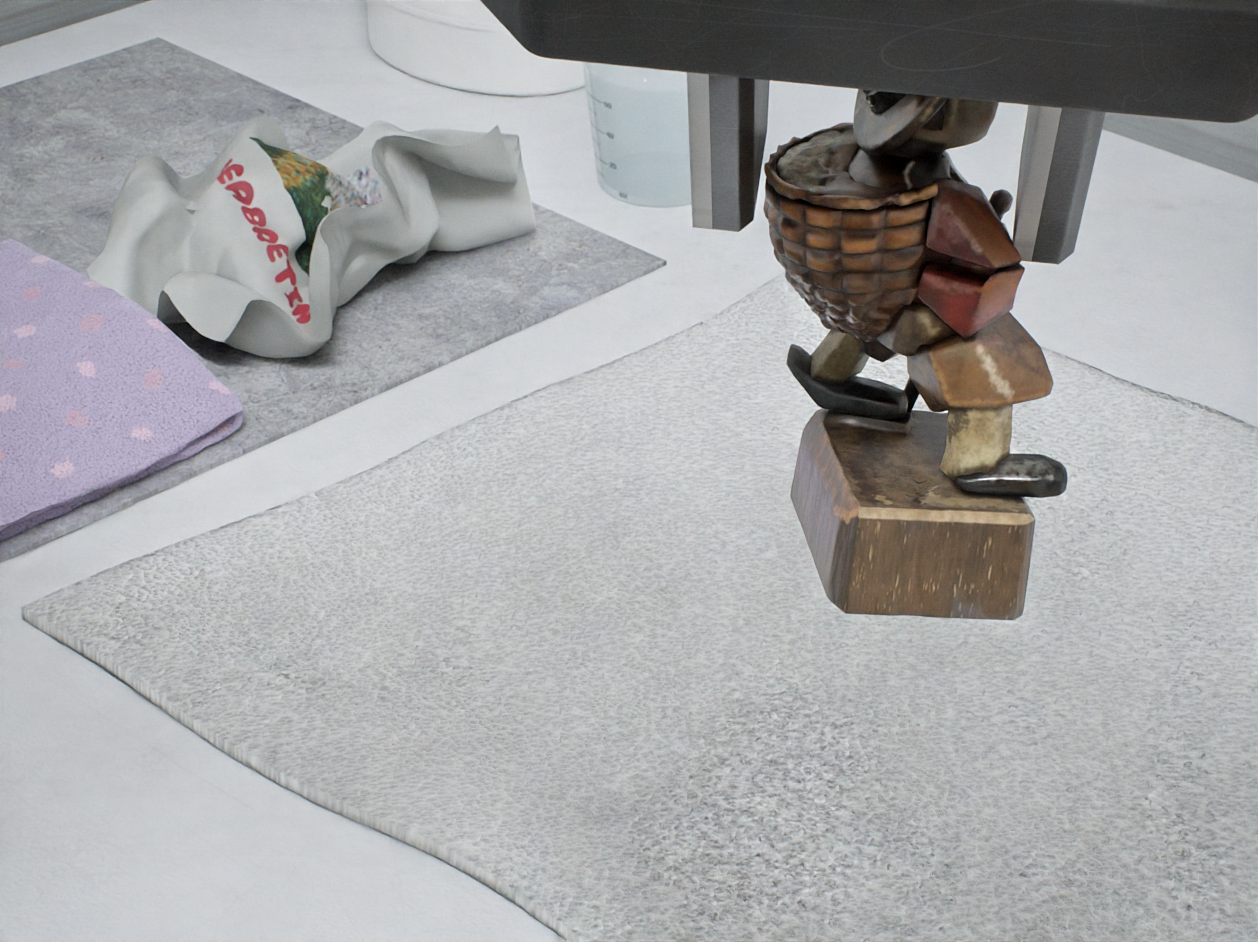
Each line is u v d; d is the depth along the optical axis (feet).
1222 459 3.087
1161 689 2.726
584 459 3.081
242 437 3.123
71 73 3.969
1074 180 1.343
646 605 2.839
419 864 2.507
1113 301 3.437
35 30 4.158
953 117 1.414
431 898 2.468
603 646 2.776
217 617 2.810
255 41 4.099
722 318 3.354
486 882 2.476
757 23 1.202
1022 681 2.734
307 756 2.612
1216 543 2.950
